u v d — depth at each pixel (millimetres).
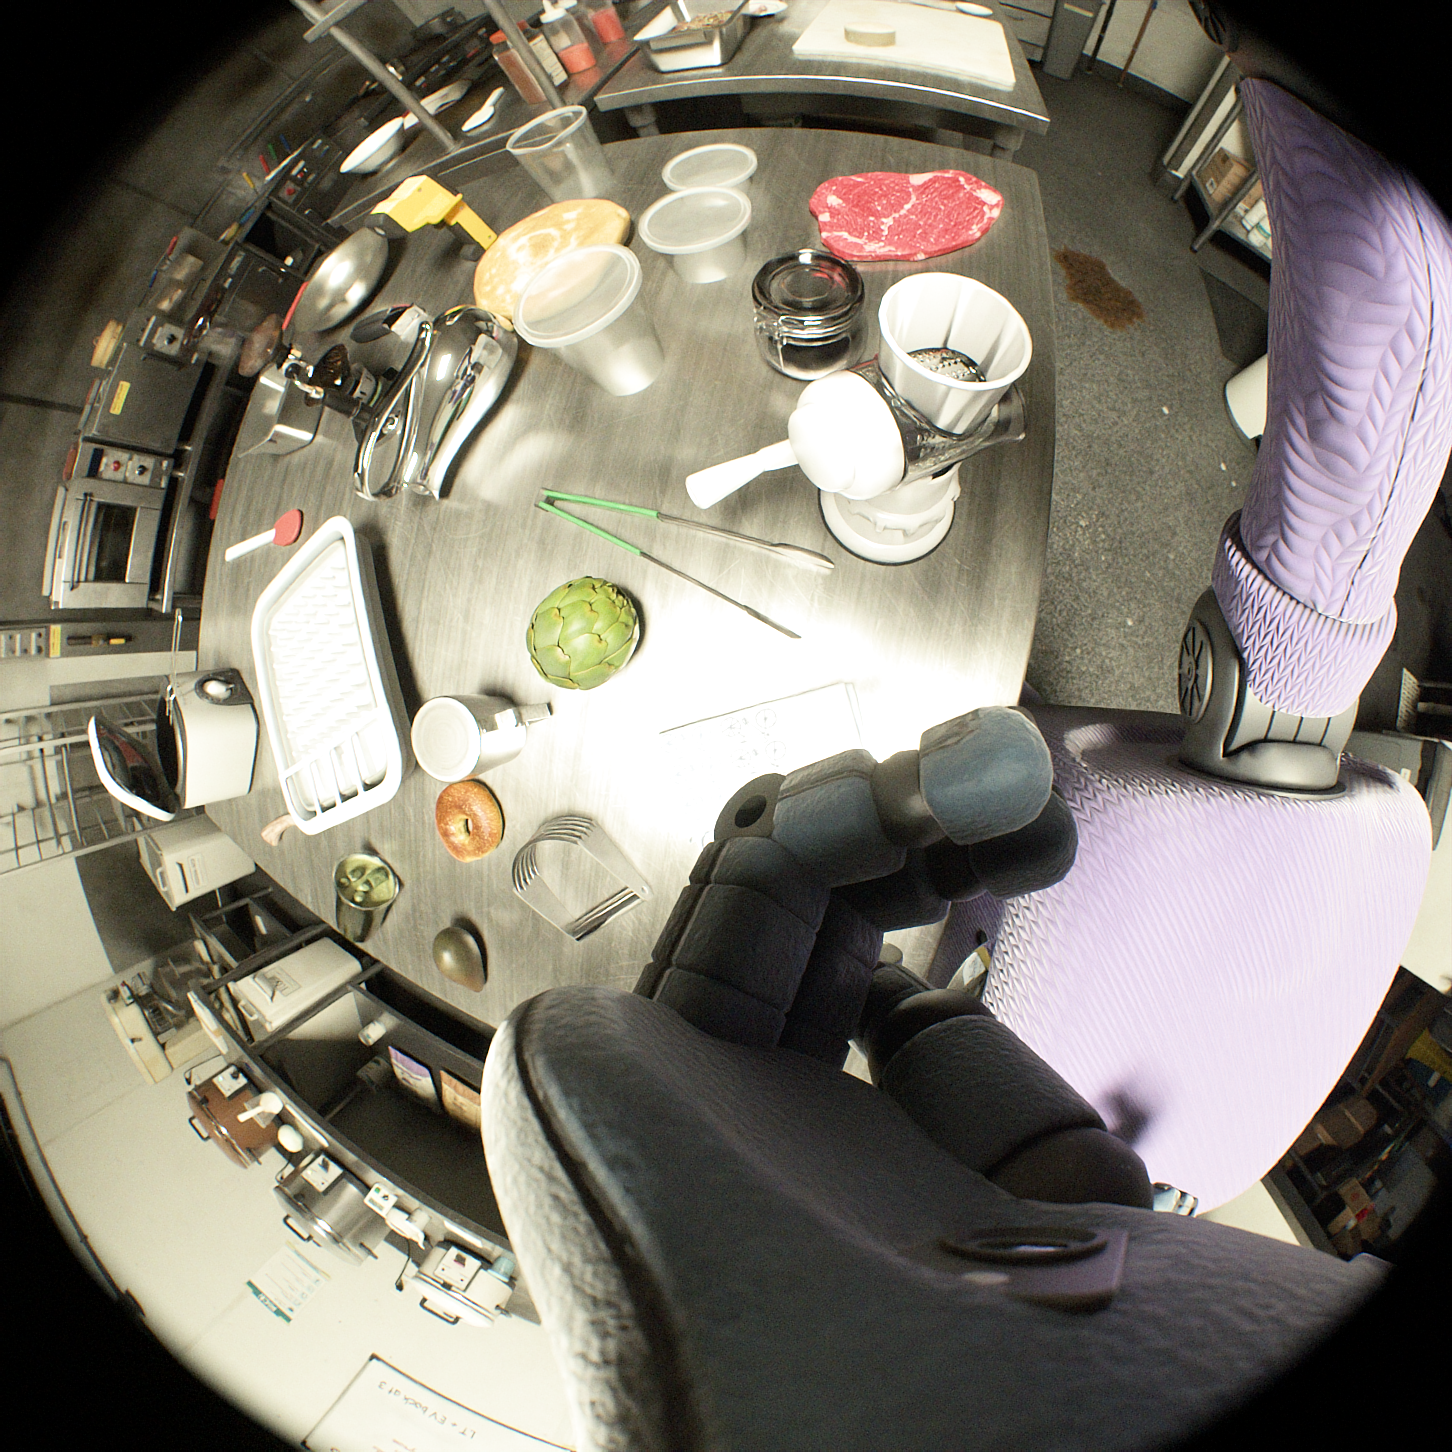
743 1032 56
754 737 436
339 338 498
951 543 405
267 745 594
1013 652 406
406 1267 698
